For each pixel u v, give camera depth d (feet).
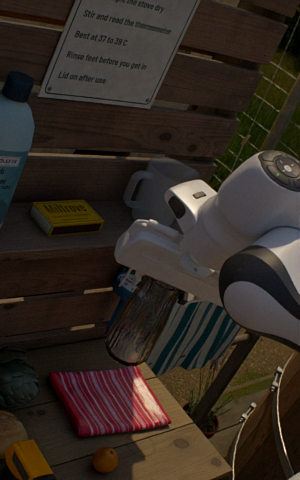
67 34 3.237
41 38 3.180
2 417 3.794
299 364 7.614
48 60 3.293
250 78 4.284
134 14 3.393
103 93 3.633
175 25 3.604
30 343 4.733
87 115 3.689
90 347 5.053
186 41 3.753
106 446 4.287
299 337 2.430
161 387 5.002
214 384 7.746
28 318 4.539
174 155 4.684
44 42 3.207
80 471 4.021
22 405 4.284
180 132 4.231
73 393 4.515
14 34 3.074
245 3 4.146
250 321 2.488
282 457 7.005
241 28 3.936
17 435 3.749
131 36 3.481
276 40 4.189
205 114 4.292
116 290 4.663
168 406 4.856
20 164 3.220
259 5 3.890
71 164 3.860
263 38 4.106
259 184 2.569
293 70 32.986
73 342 5.041
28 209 3.773
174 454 4.468
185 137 4.290
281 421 7.337
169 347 6.237
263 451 7.467
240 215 2.672
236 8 3.815
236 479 7.826
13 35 3.075
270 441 7.402
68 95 3.500
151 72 3.736
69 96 3.508
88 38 3.328
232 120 4.456
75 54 3.349
